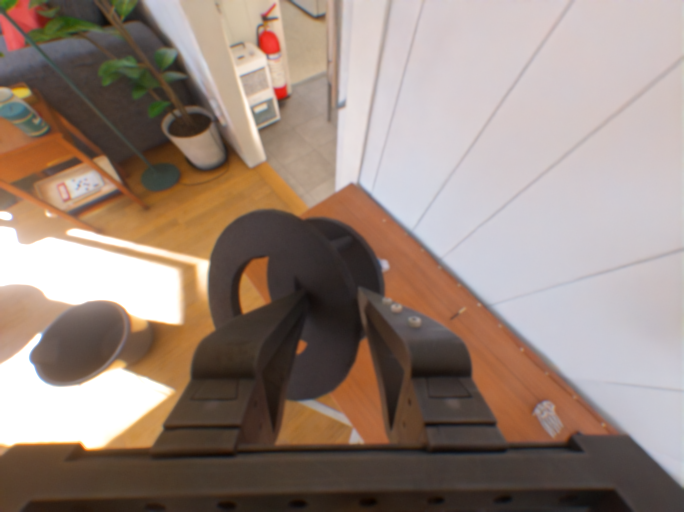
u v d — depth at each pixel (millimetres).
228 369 66
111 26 1237
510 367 467
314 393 138
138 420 1023
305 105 1961
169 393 1069
